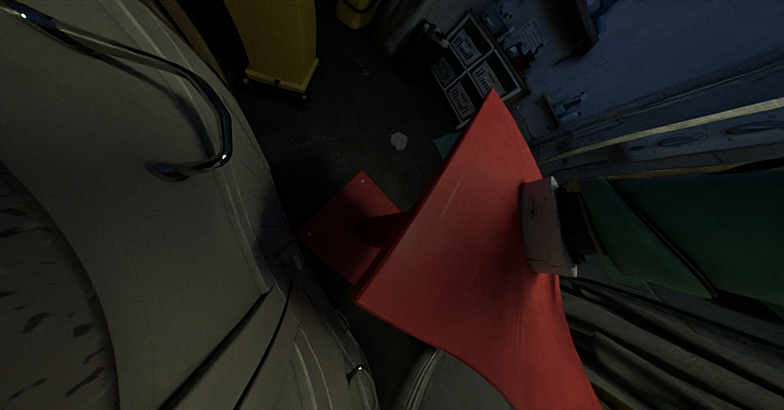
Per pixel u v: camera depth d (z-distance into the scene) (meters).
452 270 0.095
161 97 0.114
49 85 0.076
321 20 1.087
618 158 0.941
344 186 0.864
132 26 0.133
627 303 0.561
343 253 0.761
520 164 0.239
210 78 0.191
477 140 0.162
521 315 0.134
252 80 0.623
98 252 0.060
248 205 0.175
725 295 0.162
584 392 0.163
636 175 0.545
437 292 0.084
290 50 0.539
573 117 1.030
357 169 0.949
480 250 0.117
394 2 1.234
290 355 0.112
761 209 0.097
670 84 0.826
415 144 1.285
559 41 0.999
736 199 0.101
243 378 0.076
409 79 1.447
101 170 0.070
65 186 0.063
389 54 1.441
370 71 1.238
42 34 0.088
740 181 0.106
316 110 0.889
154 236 0.071
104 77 0.094
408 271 0.079
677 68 0.811
